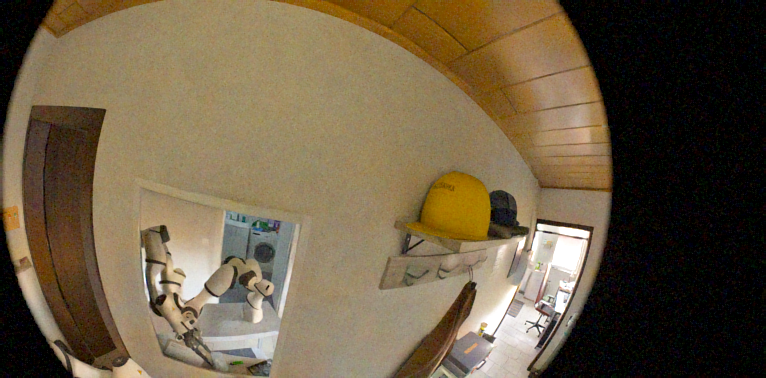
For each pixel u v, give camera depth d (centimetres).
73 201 54.9
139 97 35.4
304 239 44.2
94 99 30.3
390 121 50.6
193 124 39.7
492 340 52.4
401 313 54.4
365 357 52.2
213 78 40.3
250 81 42.3
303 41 44.9
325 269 47.2
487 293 76.0
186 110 39.1
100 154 32.5
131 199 35.8
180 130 39.0
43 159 28.2
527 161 83.3
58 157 40.7
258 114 43.0
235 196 42.3
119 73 32.6
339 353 49.4
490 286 76.1
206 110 40.3
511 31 19.4
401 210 51.8
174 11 35.3
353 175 48.2
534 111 40.0
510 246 81.8
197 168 40.2
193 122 39.7
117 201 34.5
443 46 44.3
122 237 34.7
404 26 43.7
